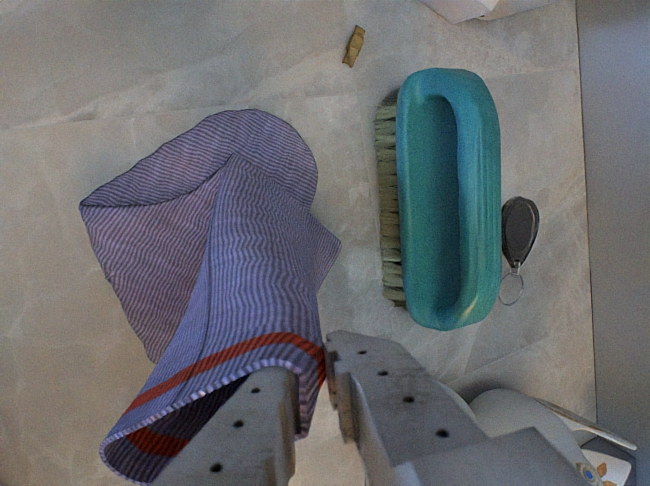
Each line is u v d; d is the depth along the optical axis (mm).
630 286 338
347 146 256
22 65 185
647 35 288
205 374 102
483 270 208
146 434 131
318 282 214
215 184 219
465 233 207
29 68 186
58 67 190
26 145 188
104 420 214
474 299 213
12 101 184
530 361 346
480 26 289
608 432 287
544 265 341
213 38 217
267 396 80
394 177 251
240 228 154
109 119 201
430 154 232
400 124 226
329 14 242
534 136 322
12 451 198
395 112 243
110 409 214
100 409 212
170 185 212
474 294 212
